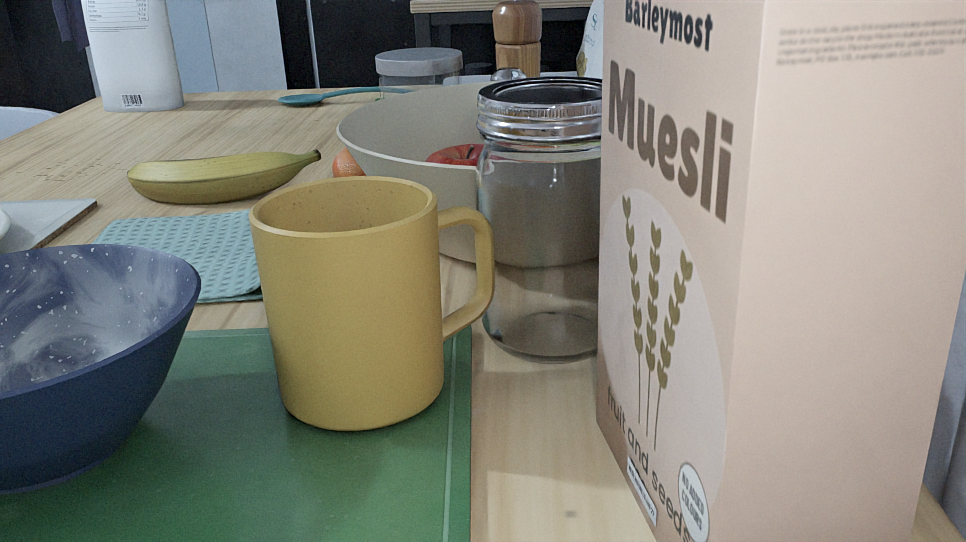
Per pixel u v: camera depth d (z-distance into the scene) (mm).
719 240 227
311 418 372
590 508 329
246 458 358
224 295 520
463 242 531
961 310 375
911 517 258
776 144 203
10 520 326
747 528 250
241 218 648
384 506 326
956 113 207
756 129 201
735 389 230
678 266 260
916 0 195
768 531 252
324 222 407
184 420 388
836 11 193
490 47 1740
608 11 306
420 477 342
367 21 1725
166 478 348
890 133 207
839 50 196
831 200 212
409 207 397
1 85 2760
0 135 1384
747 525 250
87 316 413
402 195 397
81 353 409
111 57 1049
